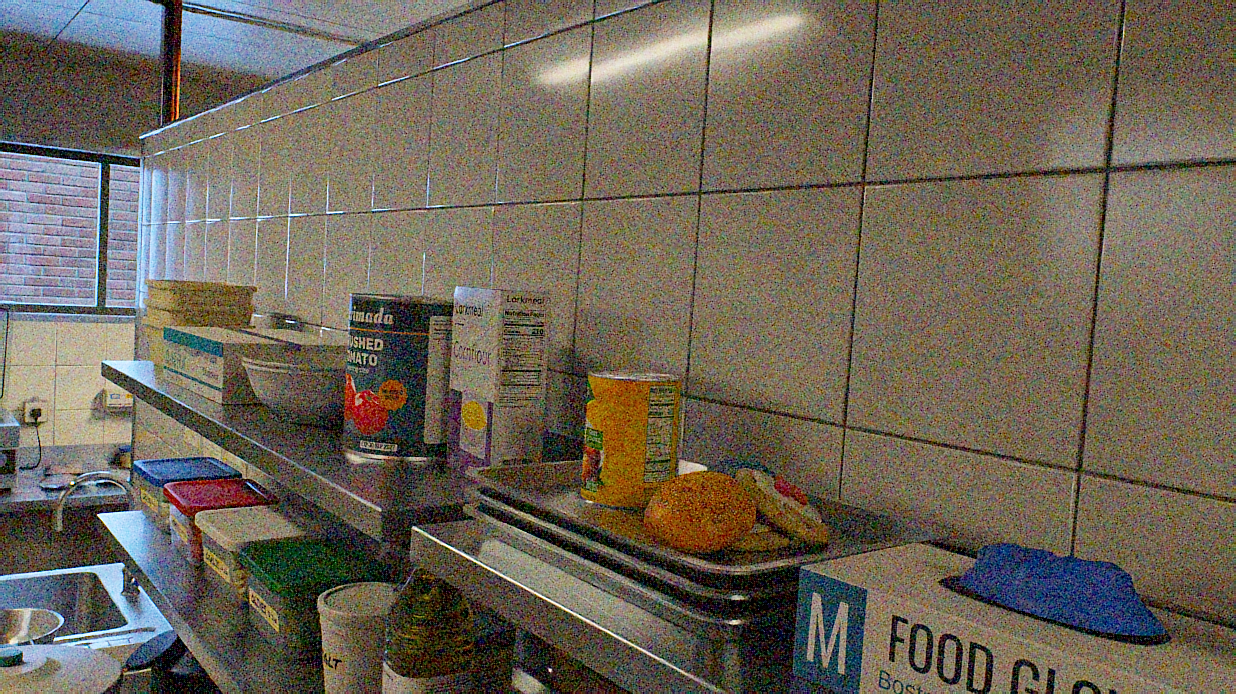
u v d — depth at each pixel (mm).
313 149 1838
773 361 892
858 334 815
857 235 819
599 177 1110
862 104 815
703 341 967
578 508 755
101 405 4563
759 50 911
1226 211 594
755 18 916
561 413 1165
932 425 757
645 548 614
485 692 1092
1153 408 627
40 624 2325
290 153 1939
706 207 967
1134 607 447
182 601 1455
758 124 911
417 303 1061
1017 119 704
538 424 967
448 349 1079
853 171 822
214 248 2364
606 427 764
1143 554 630
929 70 764
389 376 1065
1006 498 707
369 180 1627
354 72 1684
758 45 912
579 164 1142
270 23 3531
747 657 555
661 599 586
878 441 798
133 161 4636
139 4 3381
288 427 1250
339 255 1728
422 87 1474
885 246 795
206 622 1377
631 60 1066
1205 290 603
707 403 962
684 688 530
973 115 733
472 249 1343
